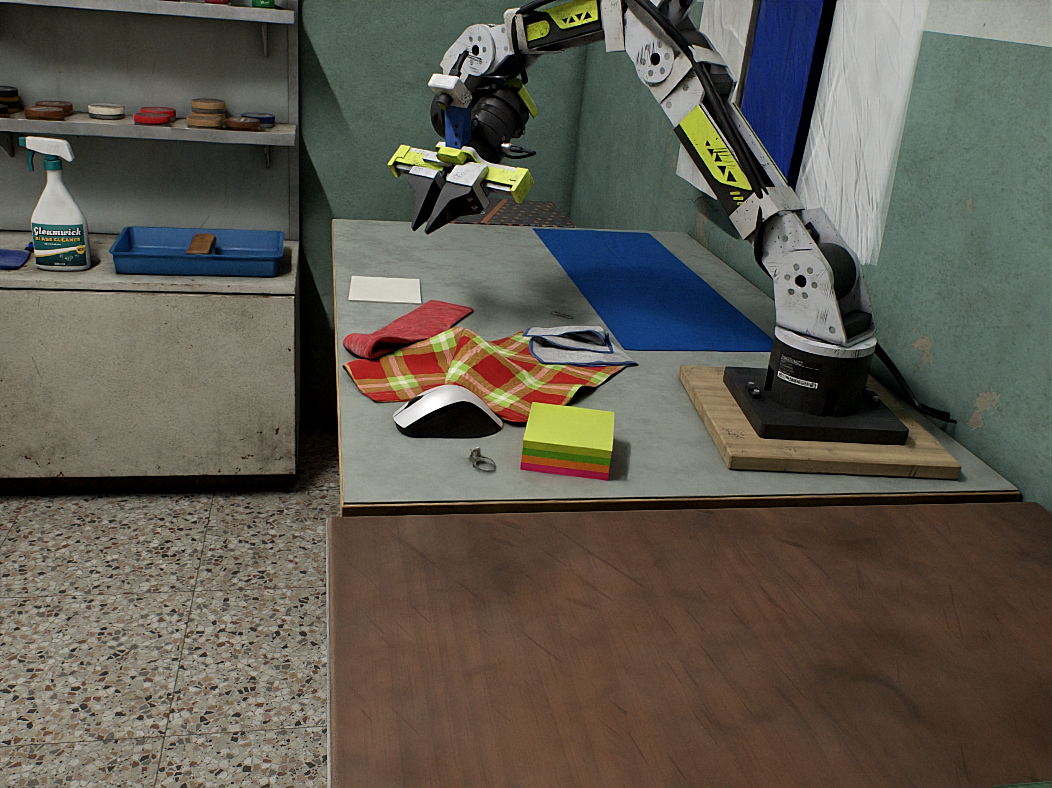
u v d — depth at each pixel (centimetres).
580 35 101.8
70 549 203.3
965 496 87.9
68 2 195.4
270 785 150.4
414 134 238.5
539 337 111.2
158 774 150.5
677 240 165.2
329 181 239.3
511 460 85.9
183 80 222.3
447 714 56.1
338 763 52.0
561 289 133.9
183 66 221.1
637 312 127.0
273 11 202.8
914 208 106.0
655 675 60.8
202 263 208.1
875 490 86.4
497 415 94.3
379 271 134.5
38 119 204.3
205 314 206.5
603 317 124.0
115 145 225.2
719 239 157.9
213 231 226.0
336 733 54.0
